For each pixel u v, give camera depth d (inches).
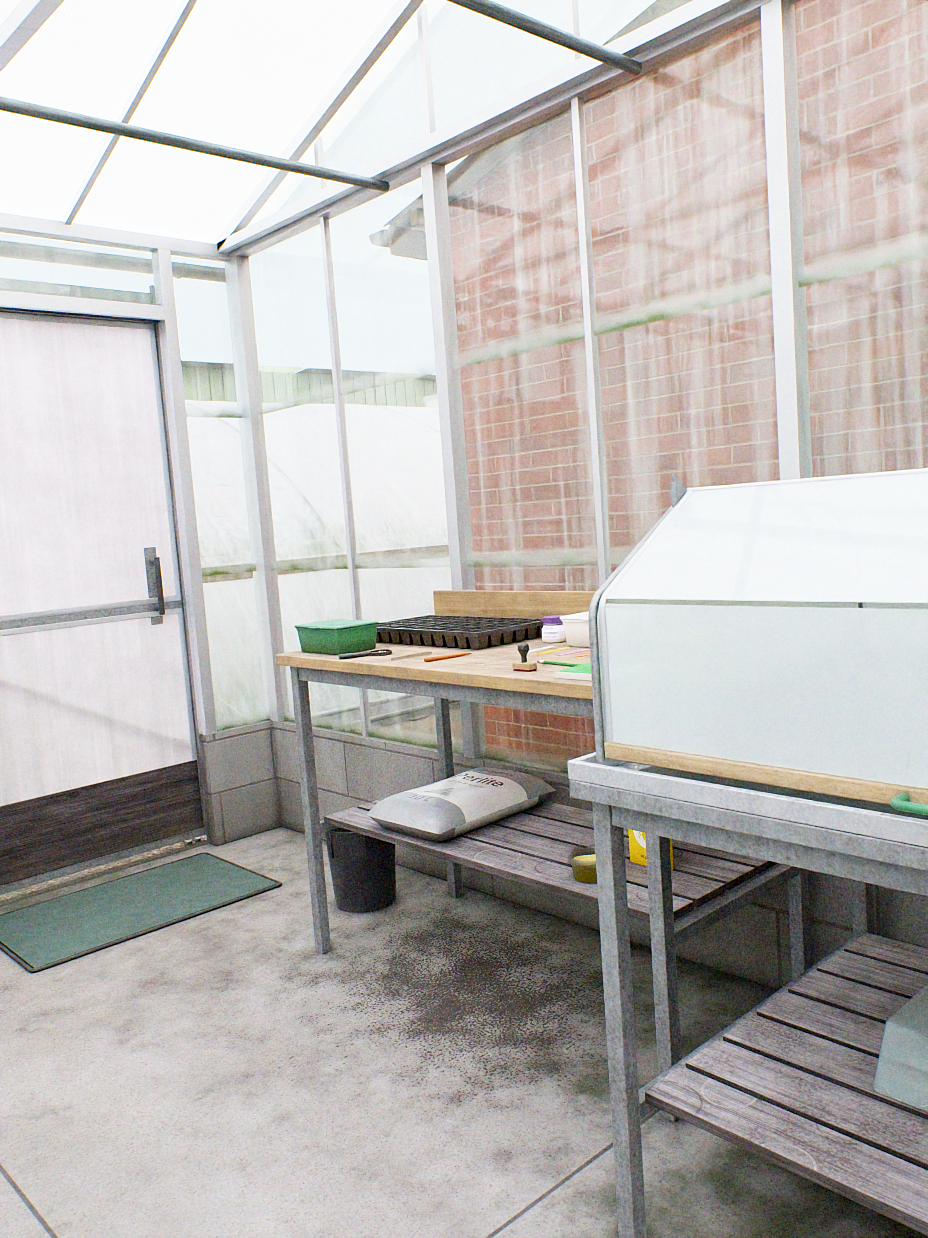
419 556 273.43
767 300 140.75
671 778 56.92
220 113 127.52
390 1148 77.51
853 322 132.16
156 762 152.52
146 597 150.85
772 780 53.07
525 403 176.80
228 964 112.76
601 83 100.88
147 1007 103.80
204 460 266.77
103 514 146.07
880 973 78.62
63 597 142.39
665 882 76.61
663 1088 65.29
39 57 110.67
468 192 180.94
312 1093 85.82
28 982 111.85
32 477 139.12
